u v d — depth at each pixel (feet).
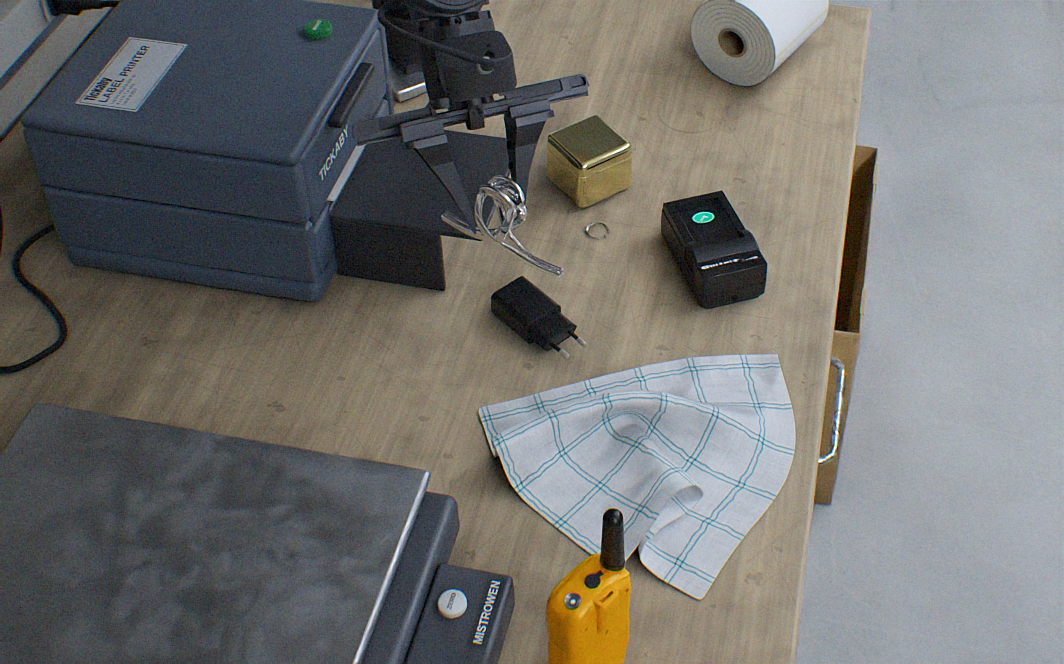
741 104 4.358
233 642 2.726
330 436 3.356
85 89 3.547
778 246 3.868
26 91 4.422
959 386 7.385
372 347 3.575
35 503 2.973
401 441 3.345
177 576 2.839
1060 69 9.550
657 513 3.107
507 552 3.110
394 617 2.818
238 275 3.670
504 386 3.478
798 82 4.446
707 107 4.345
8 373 3.503
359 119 3.767
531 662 2.906
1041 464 6.998
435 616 2.839
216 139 3.396
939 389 7.369
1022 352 7.571
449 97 3.027
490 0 4.796
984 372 7.460
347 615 2.773
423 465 3.291
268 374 3.504
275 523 2.937
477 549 3.115
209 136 3.405
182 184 3.486
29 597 2.800
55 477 3.025
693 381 3.486
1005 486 6.894
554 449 3.270
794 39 4.346
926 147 8.903
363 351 3.564
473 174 3.754
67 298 3.703
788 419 3.396
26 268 3.788
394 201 3.670
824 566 6.541
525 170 3.327
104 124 3.439
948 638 6.259
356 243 3.678
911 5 10.141
